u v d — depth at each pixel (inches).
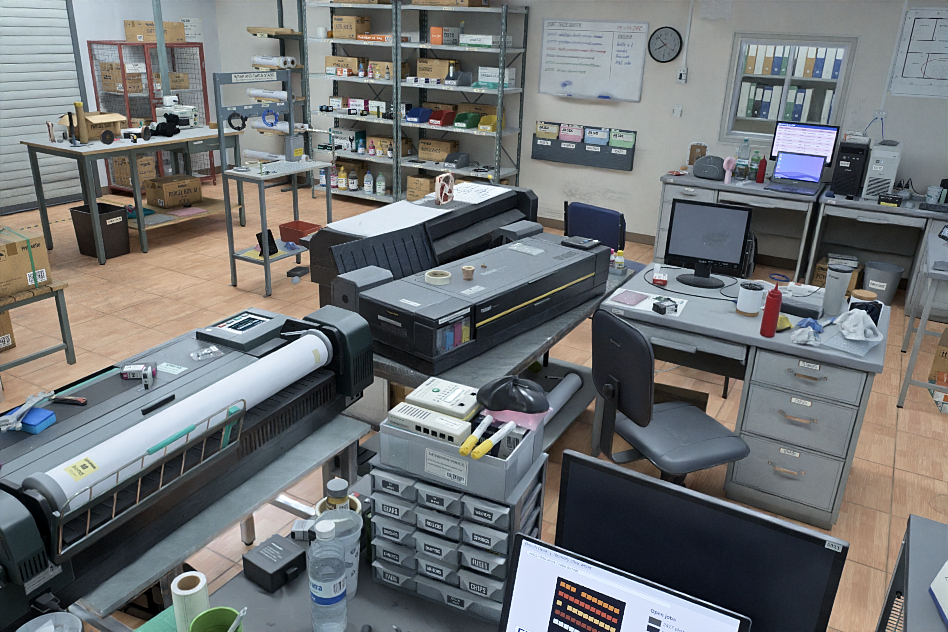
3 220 257.61
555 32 252.55
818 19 213.44
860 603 98.78
